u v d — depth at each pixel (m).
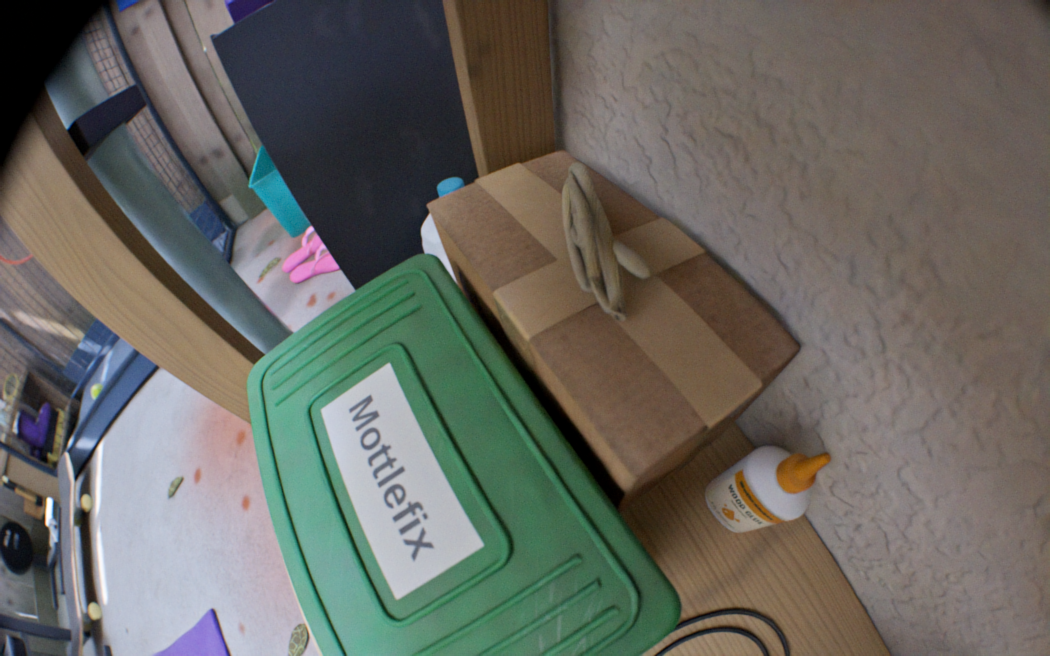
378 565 0.193
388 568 0.193
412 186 0.489
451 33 0.203
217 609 0.438
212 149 0.609
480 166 0.347
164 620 0.400
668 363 0.211
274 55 0.193
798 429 0.296
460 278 0.340
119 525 0.470
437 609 0.185
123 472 0.533
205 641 0.399
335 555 0.194
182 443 0.575
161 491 0.524
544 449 0.223
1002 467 0.122
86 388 0.625
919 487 0.192
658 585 0.191
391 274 0.285
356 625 0.178
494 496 0.212
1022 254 0.074
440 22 0.283
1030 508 0.104
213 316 0.267
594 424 0.199
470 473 0.215
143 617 0.387
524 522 0.206
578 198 0.204
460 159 0.497
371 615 0.181
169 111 0.383
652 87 0.213
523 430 0.225
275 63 0.203
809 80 0.120
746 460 0.256
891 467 0.212
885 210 0.134
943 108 0.071
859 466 0.244
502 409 0.233
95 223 0.086
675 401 0.203
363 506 0.207
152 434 0.583
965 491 0.153
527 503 0.210
